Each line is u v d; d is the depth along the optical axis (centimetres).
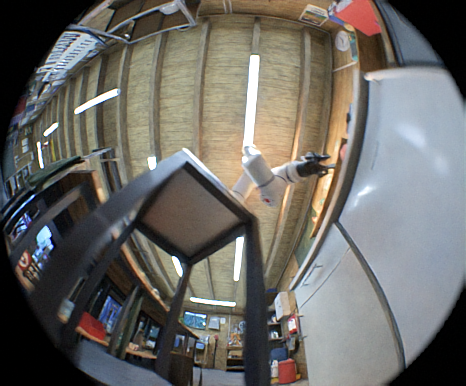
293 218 229.2
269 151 182.8
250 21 97.3
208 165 192.9
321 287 50.2
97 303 65.7
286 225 235.8
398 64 12.2
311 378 22.6
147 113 158.1
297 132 159.1
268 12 74.4
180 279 58.9
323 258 54.5
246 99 154.1
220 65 133.5
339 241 45.9
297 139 159.7
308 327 48.0
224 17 88.7
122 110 143.6
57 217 46.1
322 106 151.2
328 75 122.2
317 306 48.1
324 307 43.1
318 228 116.3
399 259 18.6
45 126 117.5
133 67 121.9
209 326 324.5
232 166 193.1
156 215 59.2
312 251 61.3
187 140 177.5
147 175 26.3
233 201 51.2
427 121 10.2
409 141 17.4
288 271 237.3
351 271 35.5
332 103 128.0
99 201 48.1
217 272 301.7
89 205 44.7
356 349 16.5
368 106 31.8
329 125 141.1
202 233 62.6
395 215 22.8
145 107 153.9
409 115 15.3
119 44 85.0
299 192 208.0
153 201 51.6
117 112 138.3
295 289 75.3
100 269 31.8
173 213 58.2
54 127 117.1
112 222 15.2
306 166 62.6
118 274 79.8
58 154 166.3
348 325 26.2
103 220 14.1
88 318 28.4
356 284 31.2
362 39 35.0
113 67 113.5
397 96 17.0
